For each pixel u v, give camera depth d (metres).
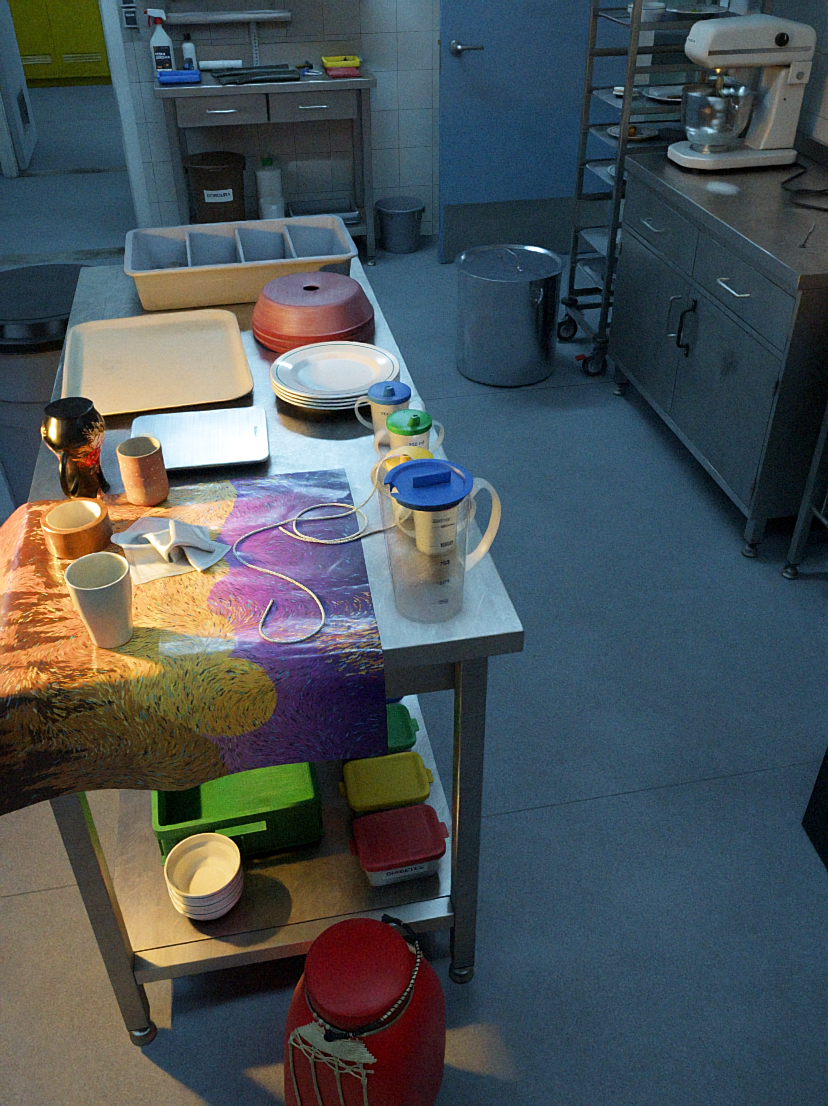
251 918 1.719
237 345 2.056
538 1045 1.755
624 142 3.429
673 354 3.206
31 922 1.964
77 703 1.236
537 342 3.800
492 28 4.454
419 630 1.328
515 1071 1.718
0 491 3.287
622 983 1.850
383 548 1.484
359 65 4.701
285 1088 1.505
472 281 3.699
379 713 1.323
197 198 4.787
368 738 1.347
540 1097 1.682
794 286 2.445
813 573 2.886
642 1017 1.796
